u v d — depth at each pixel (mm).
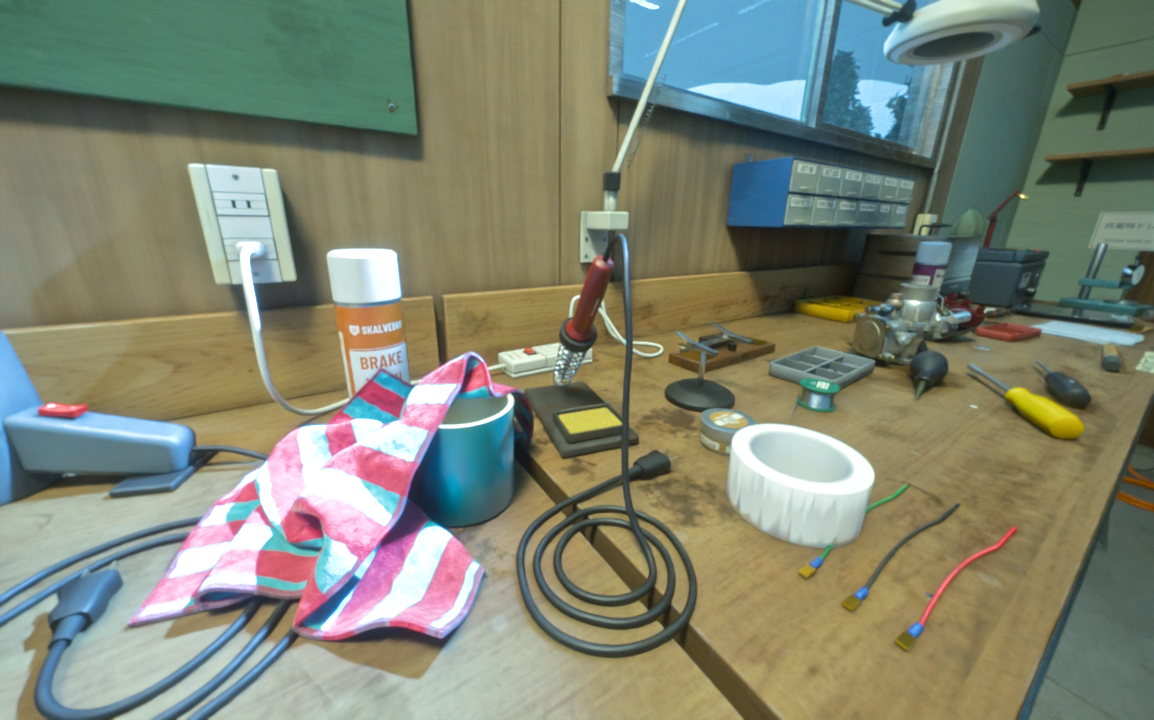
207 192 429
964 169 1676
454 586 265
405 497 273
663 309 885
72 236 416
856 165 1209
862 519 318
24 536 305
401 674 218
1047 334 961
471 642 236
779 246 1097
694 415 519
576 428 438
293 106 474
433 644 234
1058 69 2021
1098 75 1938
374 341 421
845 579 283
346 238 548
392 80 520
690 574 278
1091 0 1924
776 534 318
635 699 209
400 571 271
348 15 480
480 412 374
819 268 1201
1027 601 269
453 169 600
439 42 550
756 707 215
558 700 208
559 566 282
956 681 221
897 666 228
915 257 1099
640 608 259
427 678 217
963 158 1641
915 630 243
